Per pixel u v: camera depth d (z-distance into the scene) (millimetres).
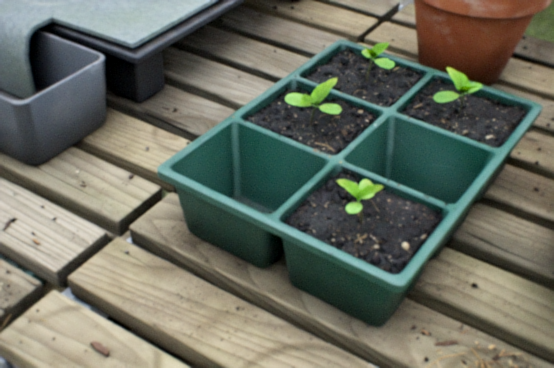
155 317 431
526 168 572
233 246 464
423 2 614
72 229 490
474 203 525
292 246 424
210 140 483
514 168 561
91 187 526
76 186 527
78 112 552
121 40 556
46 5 600
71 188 525
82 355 407
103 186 528
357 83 556
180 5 608
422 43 648
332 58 580
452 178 504
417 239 415
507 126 512
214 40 714
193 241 484
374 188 404
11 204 509
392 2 799
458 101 539
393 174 531
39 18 581
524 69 687
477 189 445
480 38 606
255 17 758
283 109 521
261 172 504
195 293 447
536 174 570
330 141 491
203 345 416
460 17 594
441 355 415
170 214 505
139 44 559
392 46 718
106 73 657
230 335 422
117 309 440
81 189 524
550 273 471
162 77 627
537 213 519
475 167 490
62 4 602
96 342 412
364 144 489
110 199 516
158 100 623
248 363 407
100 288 448
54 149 546
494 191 537
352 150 476
